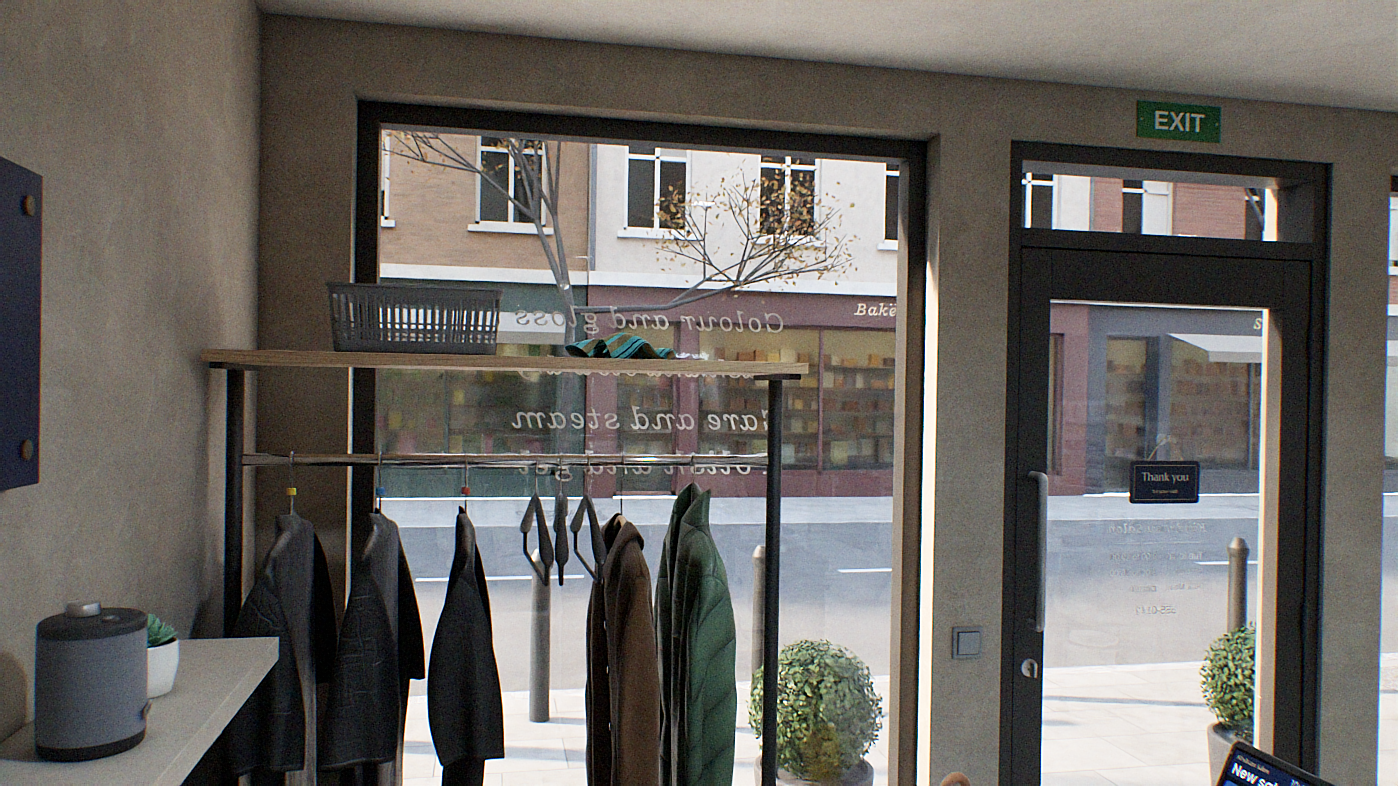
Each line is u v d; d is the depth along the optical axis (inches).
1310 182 112.43
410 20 90.01
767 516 82.95
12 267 40.26
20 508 44.33
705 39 93.59
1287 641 112.04
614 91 95.20
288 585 71.52
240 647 58.69
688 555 76.99
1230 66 98.66
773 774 82.95
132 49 57.15
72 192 49.30
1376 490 113.30
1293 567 112.10
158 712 46.92
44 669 40.60
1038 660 105.80
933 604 102.44
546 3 85.49
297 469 89.77
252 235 86.43
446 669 67.87
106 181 53.61
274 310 89.23
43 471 46.56
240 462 74.46
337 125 90.14
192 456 69.93
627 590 73.10
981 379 103.25
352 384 92.94
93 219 51.94
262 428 89.13
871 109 100.49
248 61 84.08
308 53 89.57
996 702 104.00
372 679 67.19
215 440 75.75
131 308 57.63
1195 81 103.51
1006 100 103.48
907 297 105.07
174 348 65.58
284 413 89.49
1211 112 108.25
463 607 68.61
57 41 47.35
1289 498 111.89
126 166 56.50
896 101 101.02
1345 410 112.34
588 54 94.66
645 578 72.31
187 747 42.79
